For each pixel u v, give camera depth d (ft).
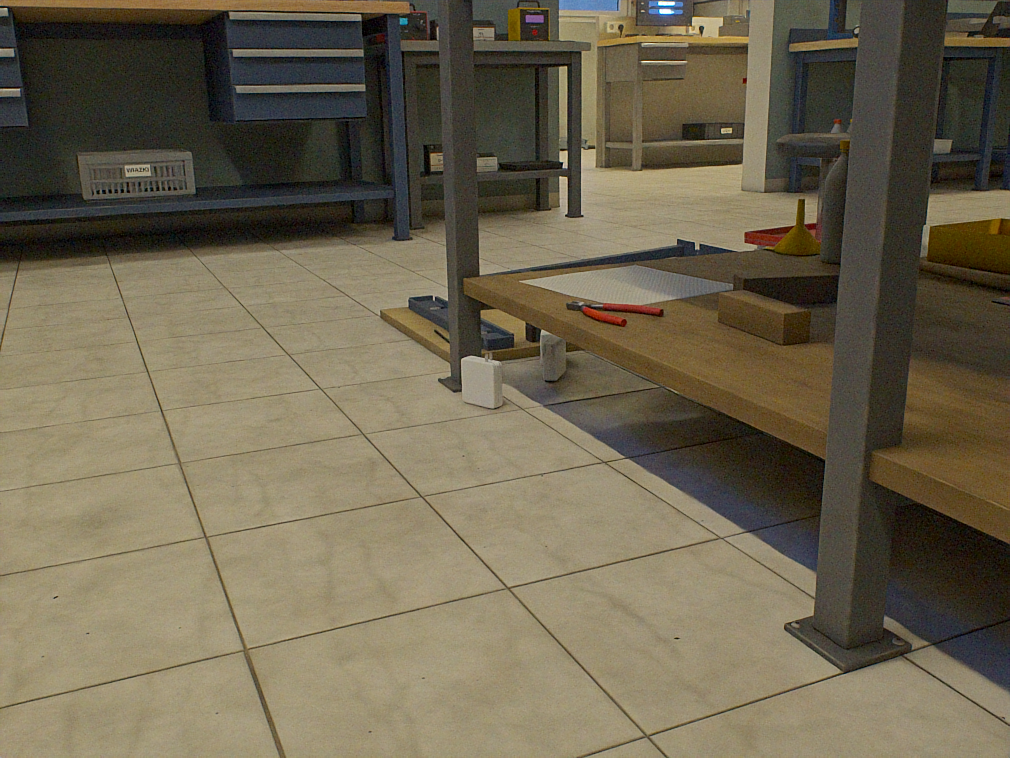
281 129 14.178
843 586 3.153
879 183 2.793
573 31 33.881
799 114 17.513
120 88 13.179
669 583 3.701
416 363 6.848
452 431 5.436
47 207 11.331
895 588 3.632
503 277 6.017
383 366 6.787
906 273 2.884
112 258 11.783
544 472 4.818
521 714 2.933
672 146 25.986
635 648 3.271
